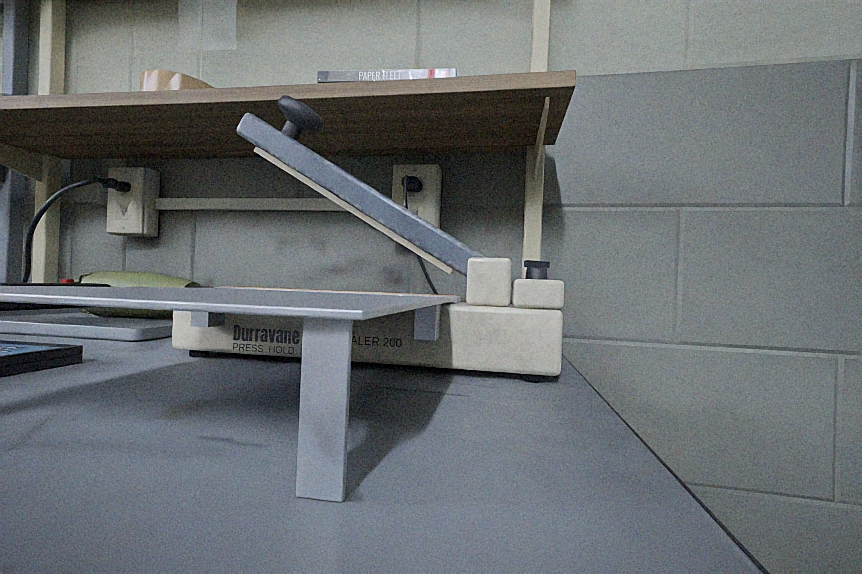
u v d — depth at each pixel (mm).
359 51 673
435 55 652
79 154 725
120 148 680
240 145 638
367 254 668
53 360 295
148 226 706
